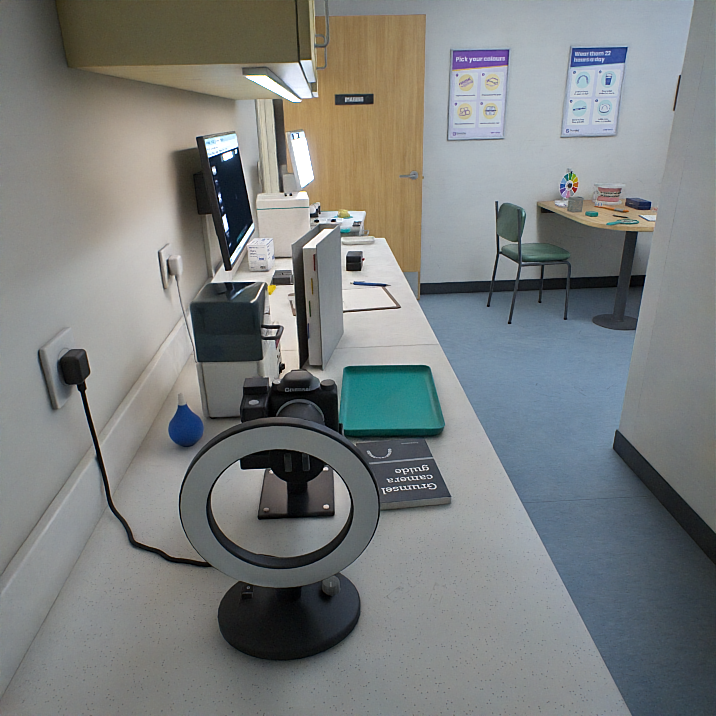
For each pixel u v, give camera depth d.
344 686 0.576
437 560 0.736
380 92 4.131
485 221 4.717
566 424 2.832
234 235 1.555
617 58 4.296
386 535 0.782
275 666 0.599
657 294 2.226
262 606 0.641
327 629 0.618
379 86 4.116
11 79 0.672
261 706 0.559
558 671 0.586
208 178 1.367
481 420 2.888
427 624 0.644
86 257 0.860
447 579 0.705
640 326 2.358
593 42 4.250
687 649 1.641
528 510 2.229
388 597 0.681
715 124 1.857
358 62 4.049
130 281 1.046
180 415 0.982
